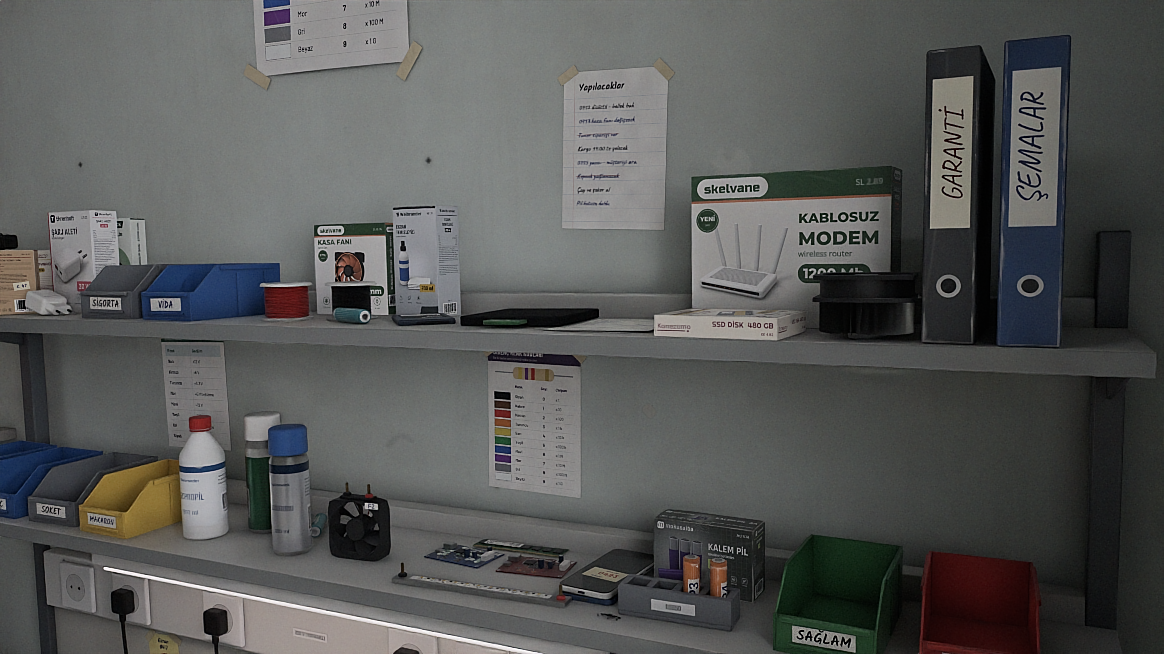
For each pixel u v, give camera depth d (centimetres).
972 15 102.8
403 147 137.3
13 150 175.8
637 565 114.4
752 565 105.6
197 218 156.7
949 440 107.9
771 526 118.1
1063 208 76.9
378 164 139.5
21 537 140.8
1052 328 78.0
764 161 114.2
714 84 116.1
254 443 133.7
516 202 129.9
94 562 137.3
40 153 172.5
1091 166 99.2
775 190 100.1
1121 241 94.1
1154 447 99.0
